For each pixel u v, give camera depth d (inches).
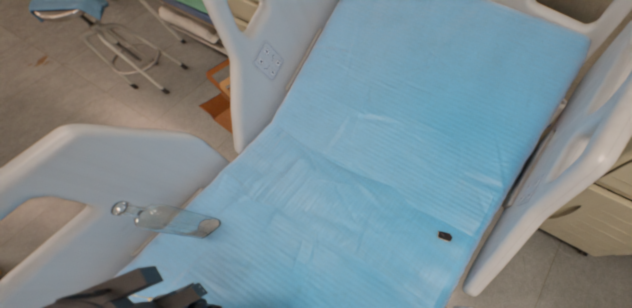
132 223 21.33
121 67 63.40
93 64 63.78
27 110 58.22
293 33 25.41
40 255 17.53
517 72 22.48
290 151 25.25
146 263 21.32
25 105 58.78
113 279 10.91
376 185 23.83
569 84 22.20
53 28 68.92
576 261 45.32
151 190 21.31
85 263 19.83
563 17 24.84
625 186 25.68
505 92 22.52
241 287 20.40
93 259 20.17
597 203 29.16
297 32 25.75
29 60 64.31
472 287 21.53
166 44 66.56
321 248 21.69
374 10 25.58
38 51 65.54
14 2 73.18
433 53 23.98
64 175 16.31
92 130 16.50
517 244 18.10
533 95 22.11
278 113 26.55
